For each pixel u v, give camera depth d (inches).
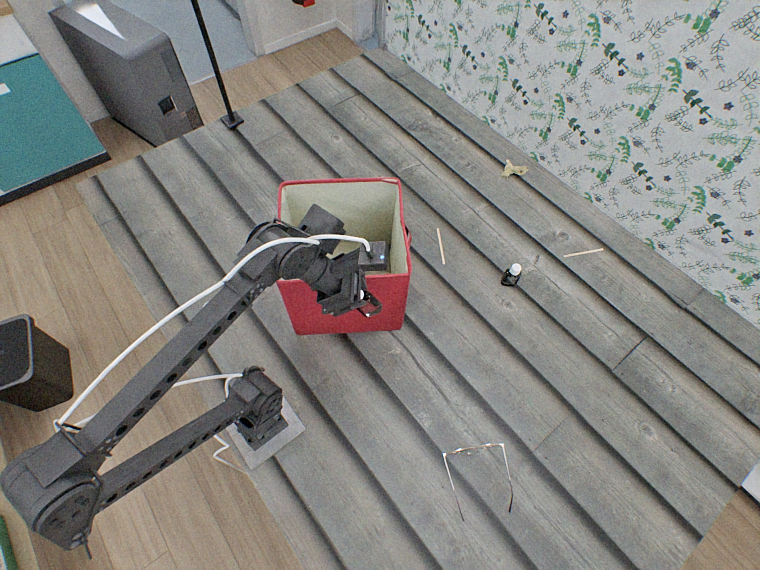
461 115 61.47
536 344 44.07
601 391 41.75
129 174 54.51
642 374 42.70
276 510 36.07
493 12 50.28
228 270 47.72
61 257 86.74
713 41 35.51
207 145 57.39
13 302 81.50
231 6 126.48
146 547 62.32
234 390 32.66
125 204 52.08
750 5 32.58
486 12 51.02
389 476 37.56
